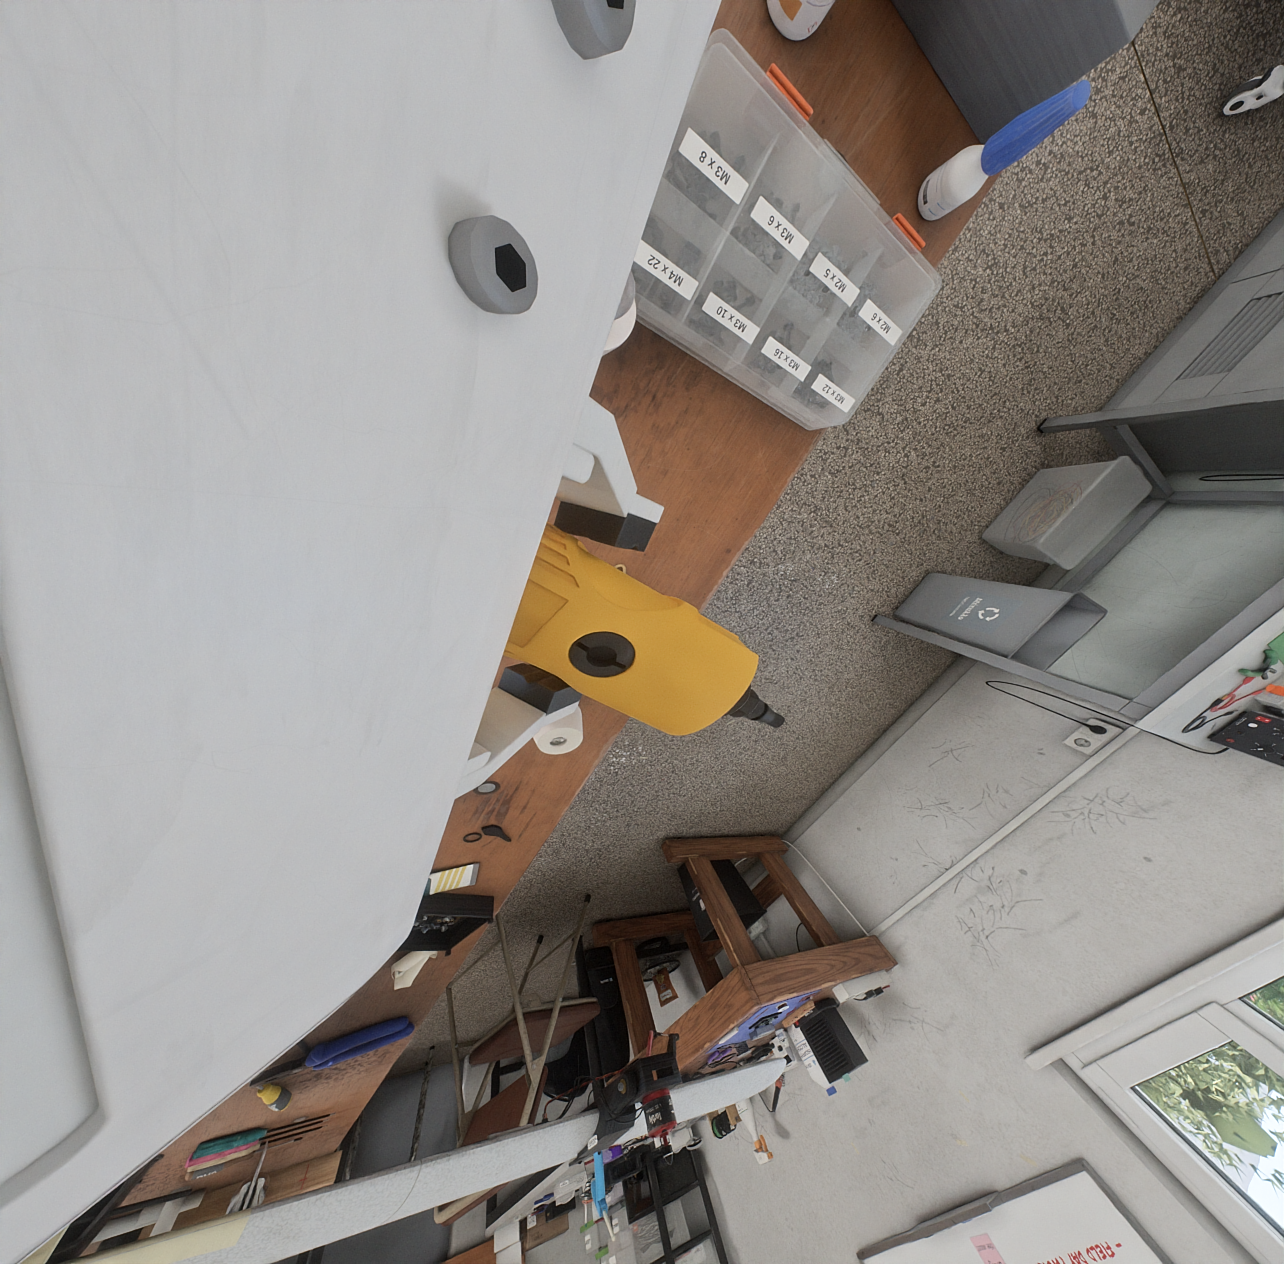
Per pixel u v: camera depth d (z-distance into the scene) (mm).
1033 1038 1202
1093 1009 1131
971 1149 1224
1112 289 1042
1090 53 177
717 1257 1694
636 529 84
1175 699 783
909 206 228
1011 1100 1194
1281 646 761
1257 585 1161
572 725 287
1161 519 1380
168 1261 298
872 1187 1376
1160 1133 1009
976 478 1243
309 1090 586
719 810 1831
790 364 221
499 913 1570
